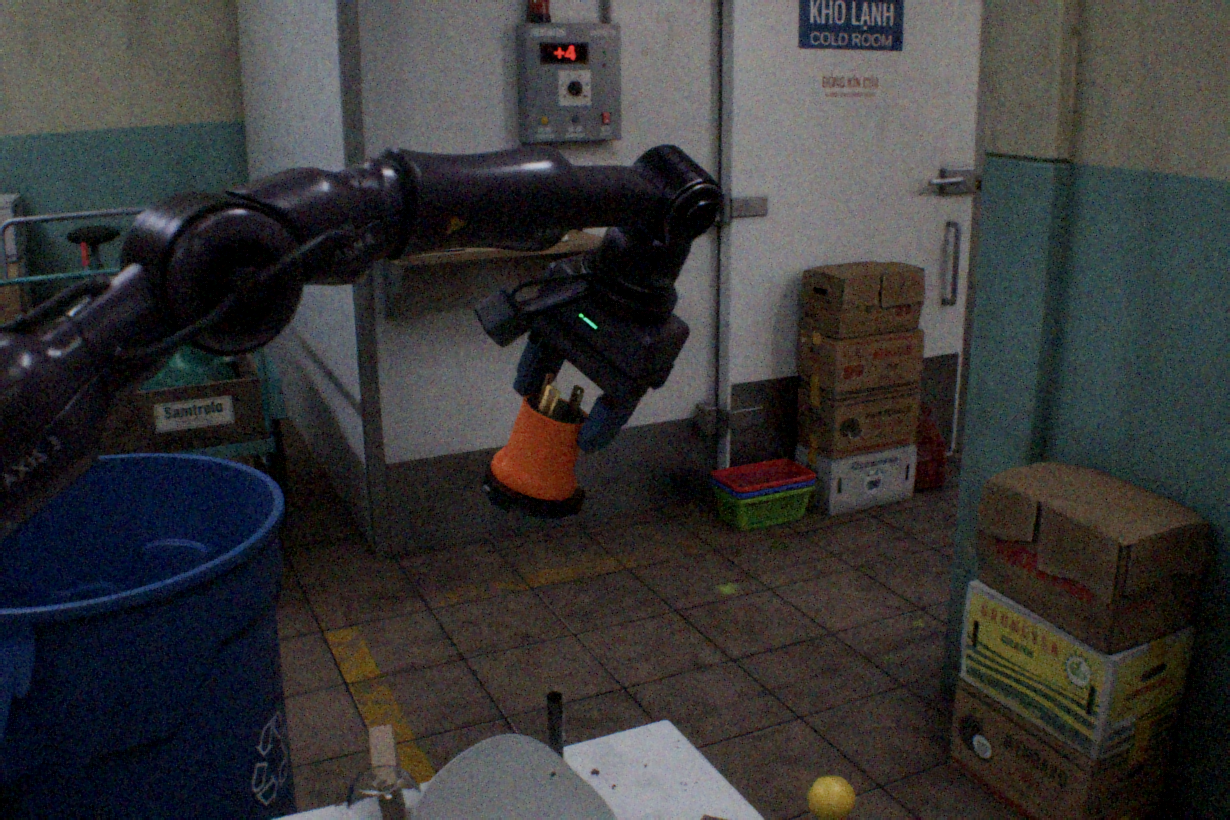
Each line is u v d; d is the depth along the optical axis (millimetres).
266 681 1651
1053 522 1952
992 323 2315
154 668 1427
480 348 3333
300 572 3263
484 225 590
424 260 2872
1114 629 1855
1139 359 2031
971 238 4048
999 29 2170
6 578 1798
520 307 681
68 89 4641
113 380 473
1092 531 1863
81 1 4569
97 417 470
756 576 3220
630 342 715
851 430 3594
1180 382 1950
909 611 2989
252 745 1616
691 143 3462
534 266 3341
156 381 2980
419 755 2364
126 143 4807
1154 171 1939
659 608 3035
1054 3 2029
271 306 496
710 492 3823
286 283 503
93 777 1434
